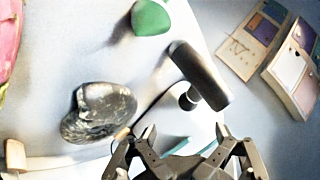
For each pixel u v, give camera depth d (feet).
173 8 0.475
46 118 0.418
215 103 0.520
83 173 0.847
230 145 0.298
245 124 2.022
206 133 0.844
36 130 0.393
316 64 0.827
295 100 1.145
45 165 0.522
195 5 2.926
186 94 0.754
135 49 0.542
